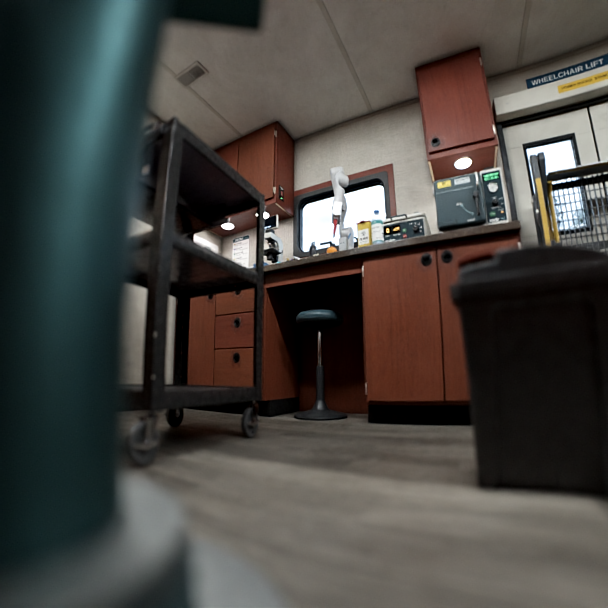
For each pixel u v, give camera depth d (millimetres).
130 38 255
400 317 1808
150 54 286
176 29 1899
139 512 267
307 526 587
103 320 233
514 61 2070
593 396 619
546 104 1945
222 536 539
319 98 2555
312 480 868
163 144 1119
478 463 733
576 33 1840
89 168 222
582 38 1868
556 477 645
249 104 2605
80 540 196
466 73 1997
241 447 1273
